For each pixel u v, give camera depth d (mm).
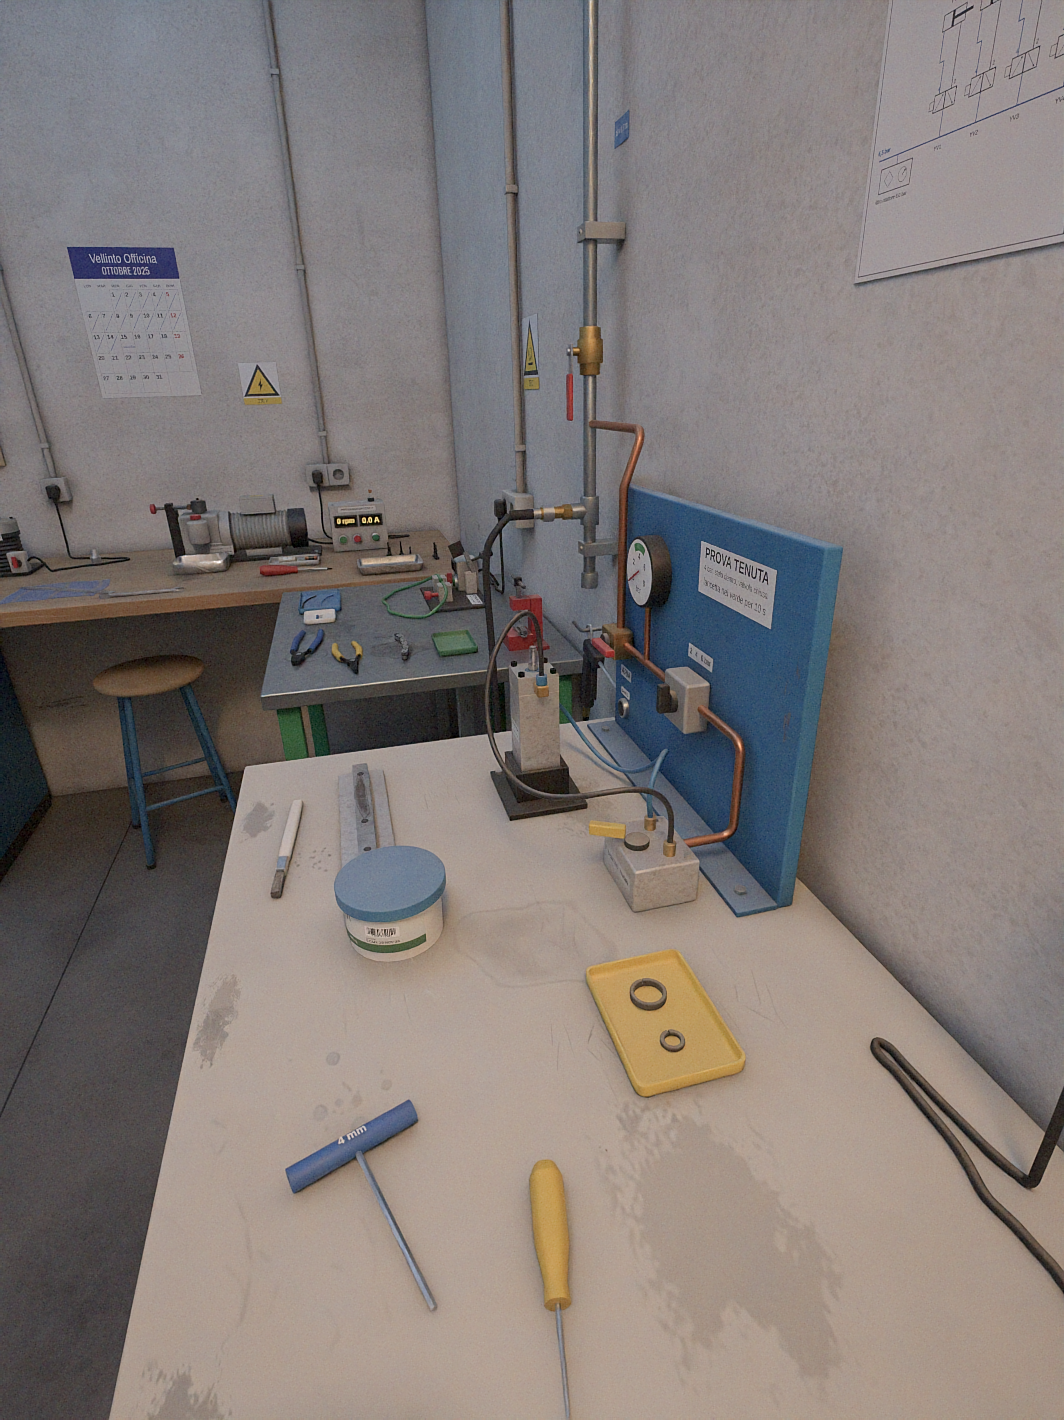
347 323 2457
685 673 841
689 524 815
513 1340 406
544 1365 395
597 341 1068
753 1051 580
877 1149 503
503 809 924
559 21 1156
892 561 602
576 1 1080
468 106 1816
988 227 475
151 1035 1745
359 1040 600
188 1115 540
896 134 537
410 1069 573
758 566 688
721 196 775
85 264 2216
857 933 712
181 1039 1732
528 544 1793
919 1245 446
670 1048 576
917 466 562
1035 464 467
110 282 2249
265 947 703
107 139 2118
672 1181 487
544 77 1256
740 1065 556
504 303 1720
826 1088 548
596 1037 597
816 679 637
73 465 2412
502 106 1443
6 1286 1249
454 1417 376
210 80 2125
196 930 2087
